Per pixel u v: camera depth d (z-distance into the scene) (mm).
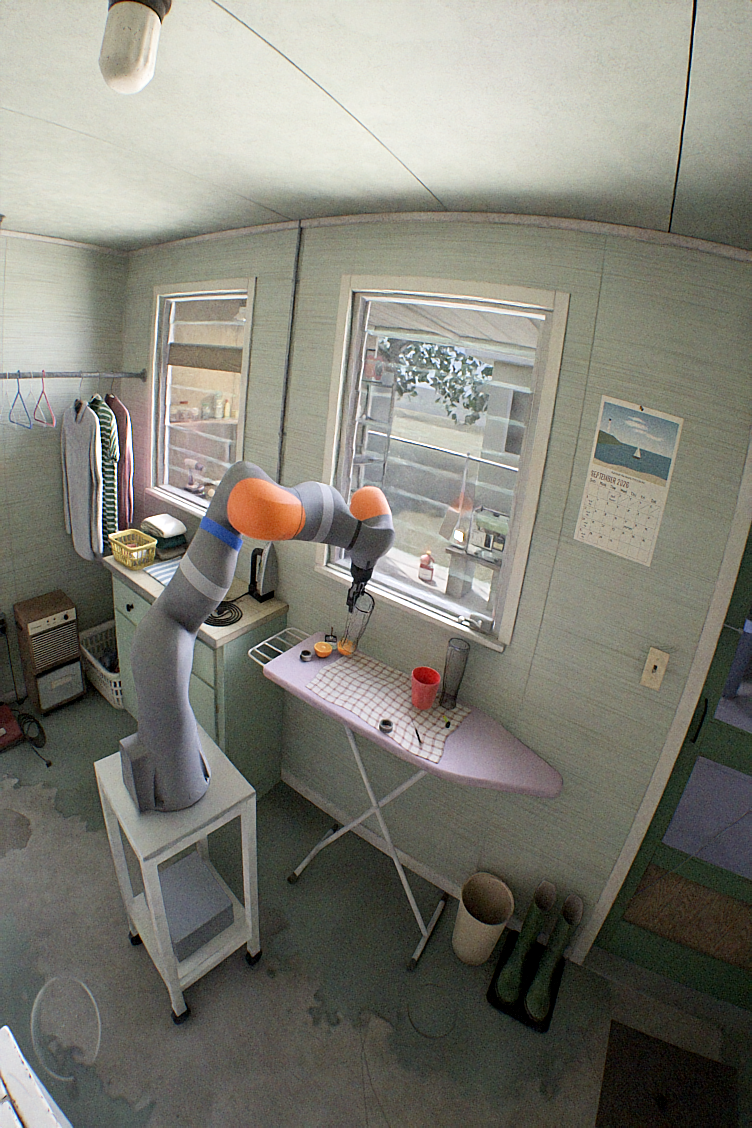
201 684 1898
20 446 2138
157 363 2417
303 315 1816
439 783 1856
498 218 1337
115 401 2283
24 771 1951
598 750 1480
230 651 1835
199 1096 1053
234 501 1032
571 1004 1475
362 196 1410
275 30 626
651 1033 1340
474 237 1407
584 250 1239
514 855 1724
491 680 1656
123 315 2508
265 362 1964
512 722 1638
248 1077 1144
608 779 1474
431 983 1542
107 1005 1205
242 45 667
